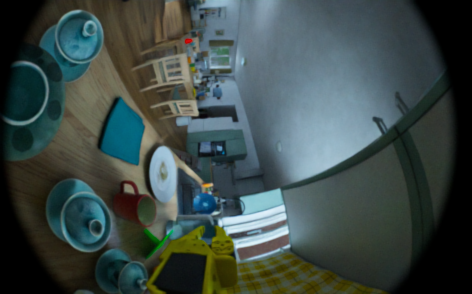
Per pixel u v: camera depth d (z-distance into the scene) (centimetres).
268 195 156.3
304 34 104.9
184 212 55.1
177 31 226.2
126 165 21.6
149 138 36.2
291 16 107.6
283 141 239.3
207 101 583.8
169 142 236.4
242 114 543.0
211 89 648.7
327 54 82.8
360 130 62.2
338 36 52.0
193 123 416.0
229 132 407.5
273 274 11.7
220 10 327.8
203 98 578.7
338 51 63.9
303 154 171.2
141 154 29.9
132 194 16.5
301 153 176.9
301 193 29.1
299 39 120.9
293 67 163.7
